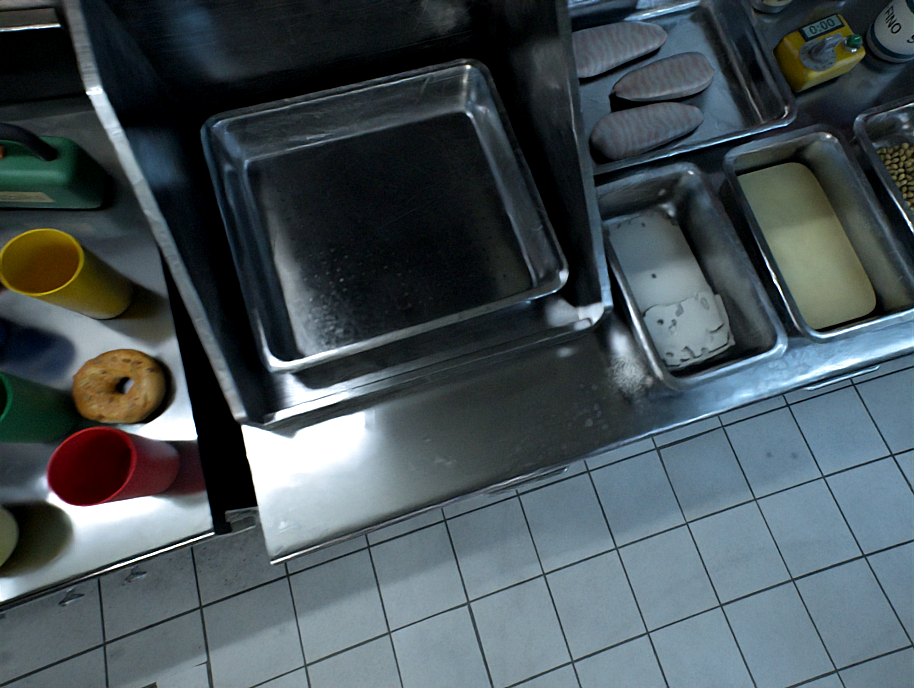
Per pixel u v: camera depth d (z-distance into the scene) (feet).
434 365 1.894
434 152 2.237
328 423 1.965
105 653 4.323
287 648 4.388
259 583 4.494
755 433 5.086
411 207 2.168
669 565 4.732
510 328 2.061
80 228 2.098
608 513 4.811
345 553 4.591
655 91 2.354
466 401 2.017
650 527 4.803
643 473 4.923
